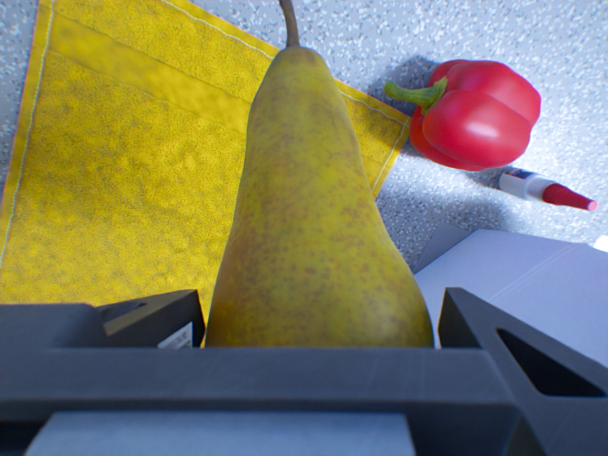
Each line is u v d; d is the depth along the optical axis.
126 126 0.253
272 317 0.081
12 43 0.230
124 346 0.061
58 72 0.236
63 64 0.235
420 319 0.087
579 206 0.249
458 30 0.266
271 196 0.092
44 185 0.260
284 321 0.079
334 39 0.256
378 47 0.262
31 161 0.253
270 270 0.085
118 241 0.283
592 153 0.321
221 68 0.248
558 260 0.239
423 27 0.262
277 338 0.079
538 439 0.057
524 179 0.289
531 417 0.060
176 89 0.249
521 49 0.278
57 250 0.279
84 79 0.239
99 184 0.265
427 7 0.257
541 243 0.263
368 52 0.262
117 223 0.278
